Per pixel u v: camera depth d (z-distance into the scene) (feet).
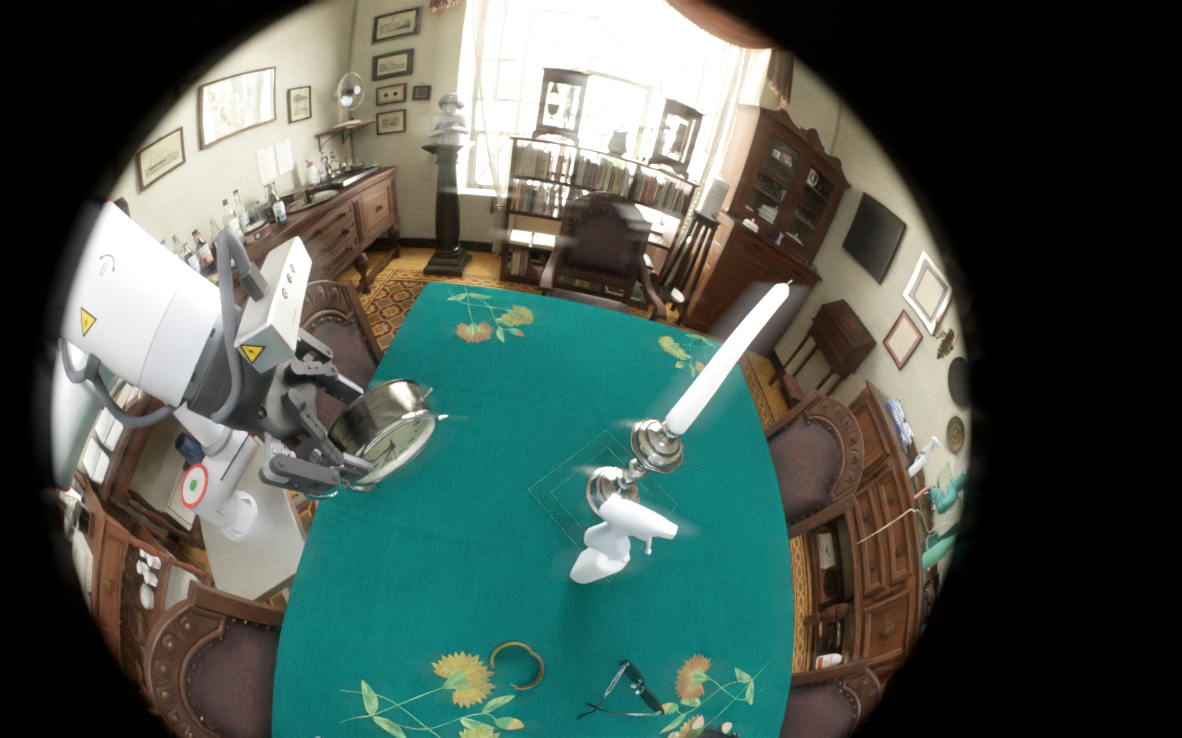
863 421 2.878
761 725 0.859
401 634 1.323
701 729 0.976
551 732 1.064
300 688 0.991
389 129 5.203
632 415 2.279
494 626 1.411
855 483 1.438
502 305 2.880
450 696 1.158
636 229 3.976
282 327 0.371
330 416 2.074
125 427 1.447
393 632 1.322
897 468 1.890
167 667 0.357
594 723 1.093
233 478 1.758
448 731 1.029
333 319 2.033
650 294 4.010
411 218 7.626
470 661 1.287
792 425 2.397
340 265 5.264
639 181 4.838
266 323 0.333
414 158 6.043
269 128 2.647
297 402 0.601
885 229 1.705
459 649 1.319
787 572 1.578
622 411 2.290
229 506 1.736
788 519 2.164
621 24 2.274
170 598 2.006
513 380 2.351
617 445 2.115
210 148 1.641
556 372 2.442
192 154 1.340
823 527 3.919
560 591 1.546
